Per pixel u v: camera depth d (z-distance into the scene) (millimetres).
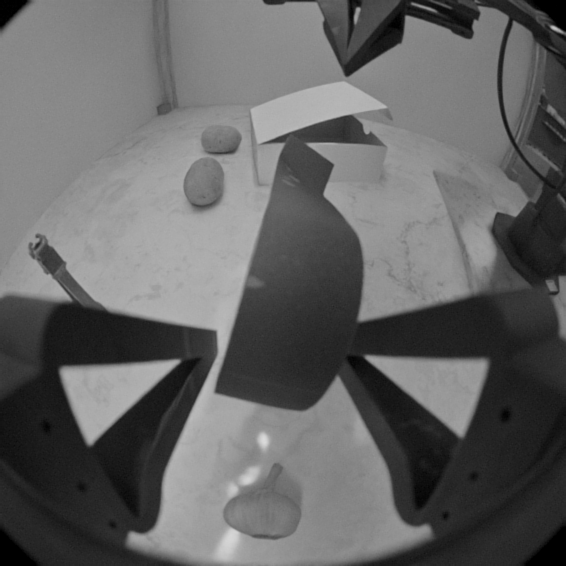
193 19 466
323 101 384
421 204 413
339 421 213
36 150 322
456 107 534
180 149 518
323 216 89
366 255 333
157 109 695
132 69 495
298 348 66
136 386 223
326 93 407
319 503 165
